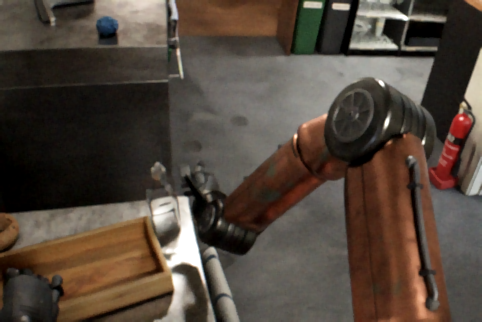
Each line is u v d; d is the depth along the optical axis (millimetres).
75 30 889
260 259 1801
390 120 427
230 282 1645
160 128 1068
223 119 2566
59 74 832
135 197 1122
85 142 952
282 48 3655
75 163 959
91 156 980
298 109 2924
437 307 352
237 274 1691
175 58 2990
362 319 360
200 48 3233
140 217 699
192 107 2562
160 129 1069
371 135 423
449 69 2988
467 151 2646
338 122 454
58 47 805
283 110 2858
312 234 2030
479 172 2589
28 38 790
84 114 918
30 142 854
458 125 2475
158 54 966
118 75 928
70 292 553
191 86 2752
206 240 539
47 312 299
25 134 837
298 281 1772
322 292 1764
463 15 2836
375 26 4236
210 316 644
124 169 1059
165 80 1012
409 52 4308
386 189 402
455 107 2960
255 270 1742
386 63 4003
